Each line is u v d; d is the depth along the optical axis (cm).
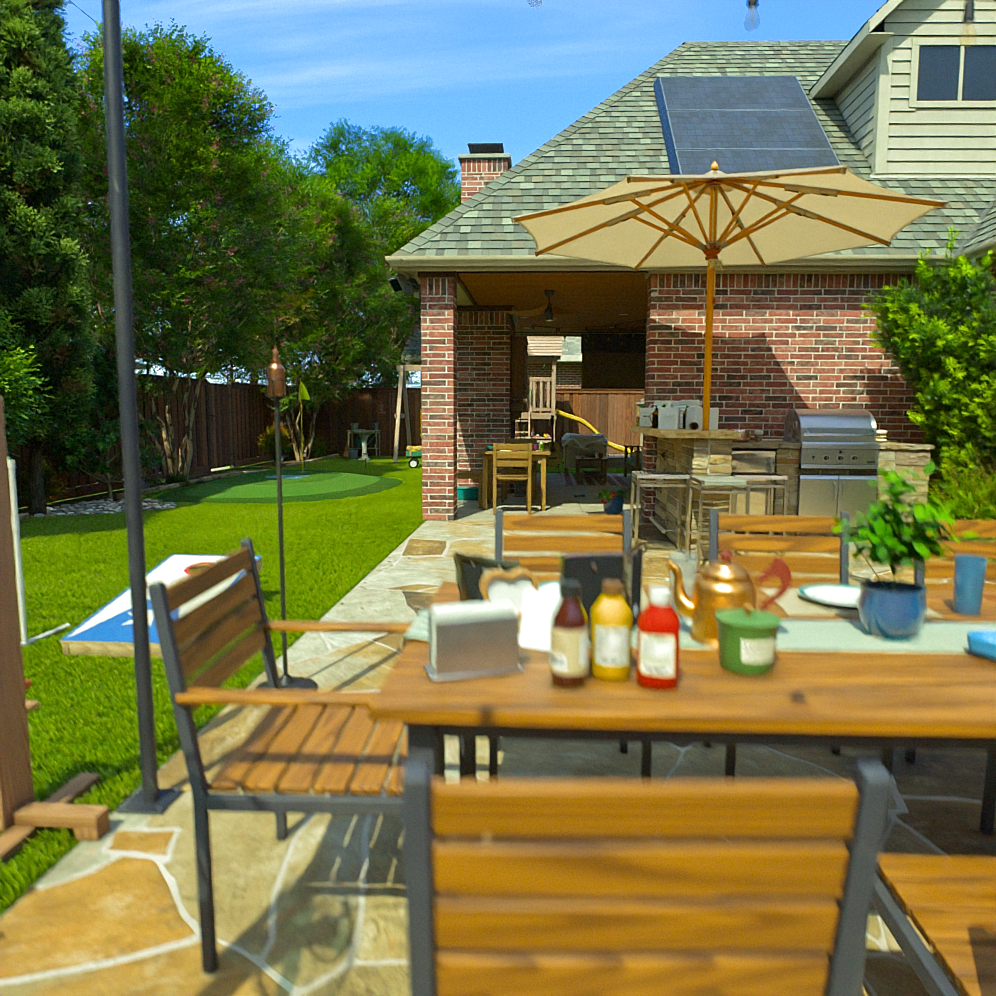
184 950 174.5
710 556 279.3
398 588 534.1
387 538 730.9
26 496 925.7
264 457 1782.6
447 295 829.4
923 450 743.4
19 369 689.4
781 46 1119.8
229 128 1062.6
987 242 719.2
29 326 816.6
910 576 580.4
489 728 140.1
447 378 840.2
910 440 820.7
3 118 764.0
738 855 78.4
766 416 826.2
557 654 141.4
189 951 174.2
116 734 286.8
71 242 866.5
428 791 75.9
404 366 1821.2
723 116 953.6
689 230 701.5
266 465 1682.9
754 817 77.1
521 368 1141.8
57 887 196.9
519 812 77.0
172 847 216.5
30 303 801.7
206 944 166.4
